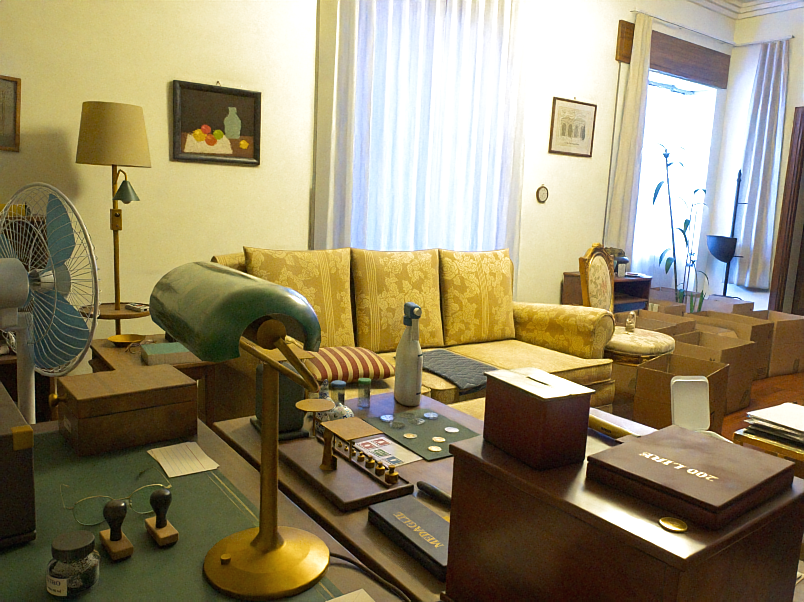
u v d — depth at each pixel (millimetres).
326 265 3102
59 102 3051
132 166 3151
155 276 3436
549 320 3689
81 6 3045
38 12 2948
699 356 3823
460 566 726
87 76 3104
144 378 1168
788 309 6956
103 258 3270
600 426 770
